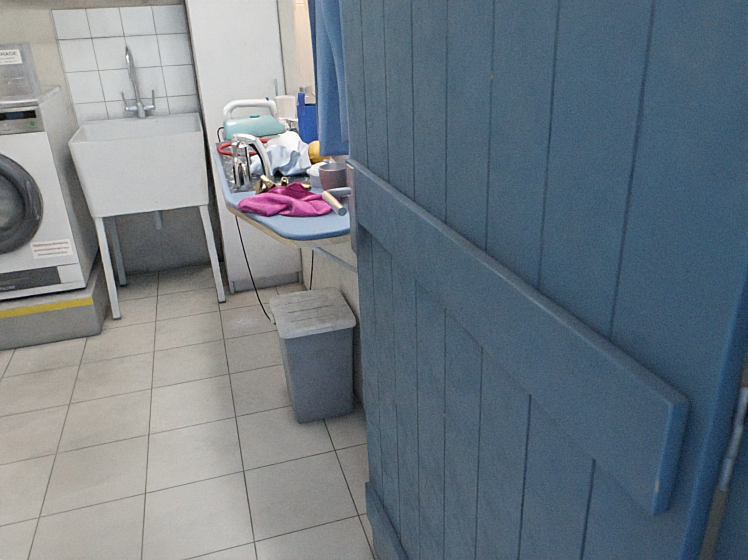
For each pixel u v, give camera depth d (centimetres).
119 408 232.4
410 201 95.0
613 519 58.6
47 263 274.2
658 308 48.2
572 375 58.0
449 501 102.4
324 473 195.8
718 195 41.0
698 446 46.5
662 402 46.9
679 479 49.1
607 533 60.0
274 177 179.8
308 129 197.7
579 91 53.0
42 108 254.5
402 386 117.1
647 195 47.3
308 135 198.4
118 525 179.4
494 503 84.8
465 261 76.5
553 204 59.5
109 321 298.2
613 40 48.0
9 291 274.3
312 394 215.3
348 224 139.7
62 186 268.5
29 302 274.3
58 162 268.1
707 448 46.1
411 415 114.6
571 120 54.7
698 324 44.6
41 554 170.8
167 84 317.6
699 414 45.9
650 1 43.9
